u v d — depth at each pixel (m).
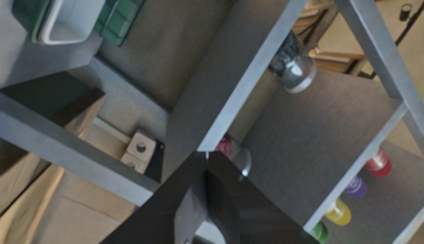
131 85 0.586
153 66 0.630
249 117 0.769
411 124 0.396
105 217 0.763
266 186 0.547
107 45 0.582
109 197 0.740
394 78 0.330
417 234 1.238
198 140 0.303
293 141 0.539
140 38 0.596
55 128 0.253
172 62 0.639
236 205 0.068
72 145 0.251
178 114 0.541
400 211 0.524
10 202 0.300
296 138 0.535
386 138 1.639
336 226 0.636
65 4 0.297
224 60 0.391
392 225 0.525
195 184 0.084
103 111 0.638
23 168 0.282
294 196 0.456
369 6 0.277
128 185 0.279
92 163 0.257
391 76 0.328
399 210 0.527
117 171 0.274
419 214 0.494
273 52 0.268
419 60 1.696
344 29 2.658
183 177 0.085
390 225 0.528
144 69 0.627
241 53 0.320
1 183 0.240
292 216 0.437
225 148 0.376
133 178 0.287
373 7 0.279
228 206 0.076
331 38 2.798
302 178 0.461
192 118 0.394
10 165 0.247
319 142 0.466
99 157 0.270
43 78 0.441
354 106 0.432
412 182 0.530
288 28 0.263
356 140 0.394
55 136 0.243
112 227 0.784
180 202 0.069
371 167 0.511
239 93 0.276
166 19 0.596
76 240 0.766
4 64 0.256
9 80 0.281
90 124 0.585
